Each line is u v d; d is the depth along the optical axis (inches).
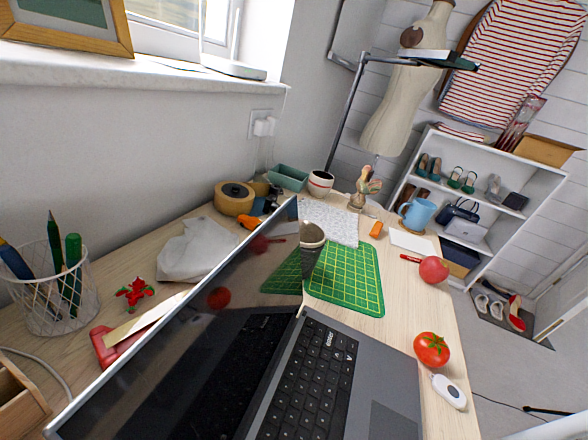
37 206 13.73
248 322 10.52
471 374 52.33
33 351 12.32
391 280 24.19
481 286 81.13
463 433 14.22
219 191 25.53
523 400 50.33
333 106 61.45
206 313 7.84
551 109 62.09
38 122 12.32
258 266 10.86
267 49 31.10
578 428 16.69
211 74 21.87
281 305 13.99
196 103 21.06
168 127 19.47
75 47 14.11
